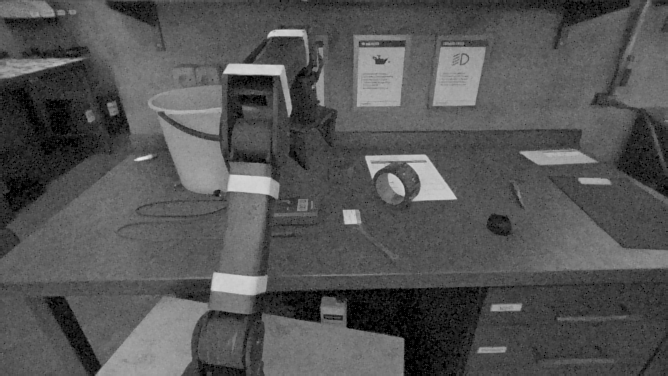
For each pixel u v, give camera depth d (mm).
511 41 1080
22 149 3015
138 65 1081
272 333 576
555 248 731
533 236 768
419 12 1033
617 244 742
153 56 1069
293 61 526
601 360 820
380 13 1031
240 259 440
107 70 3927
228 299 423
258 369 443
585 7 970
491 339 833
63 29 3618
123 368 522
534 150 1204
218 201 902
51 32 3458
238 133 457
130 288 661
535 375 909
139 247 735
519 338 834
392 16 1036
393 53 1082
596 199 903
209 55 1073
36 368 1412
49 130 3415
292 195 929
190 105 1018
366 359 534
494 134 1207
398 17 1038
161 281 655
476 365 880
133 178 1018
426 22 1047
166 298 644
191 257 706
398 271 669
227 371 436
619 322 819
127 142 3641
